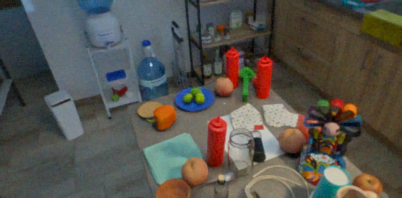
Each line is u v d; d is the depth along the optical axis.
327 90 2.400
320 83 2.460
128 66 2.717
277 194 0.790
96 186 1.961
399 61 1.731
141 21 2.532
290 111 1.078
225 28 2.813
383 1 1.991
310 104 2.549
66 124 2.267
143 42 2.445
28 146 2.329
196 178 0.786
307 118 0.780
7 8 2.905
